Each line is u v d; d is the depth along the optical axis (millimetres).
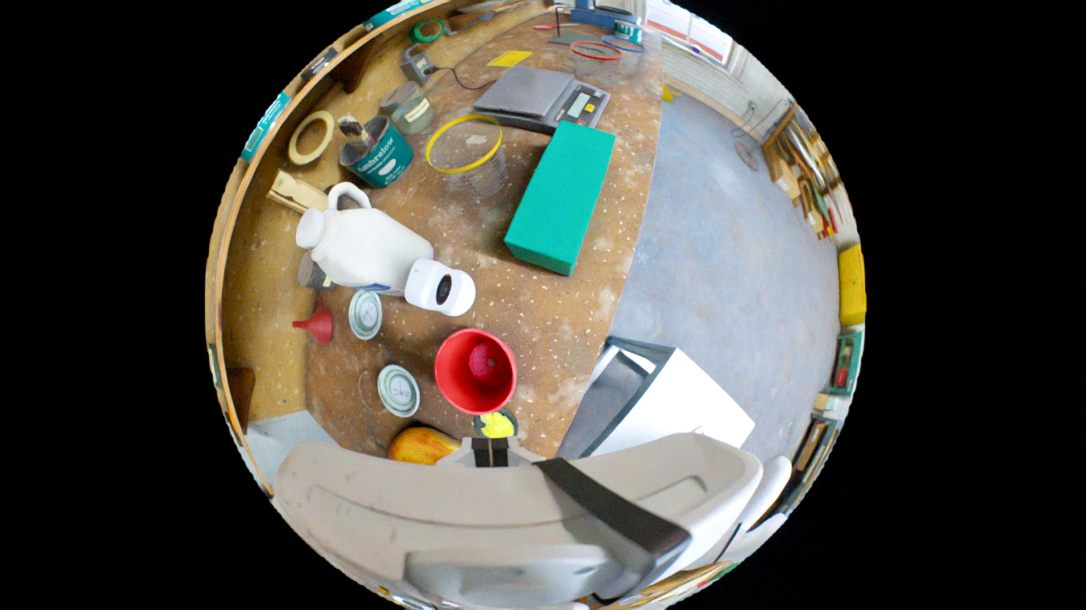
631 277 1280
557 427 388
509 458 120
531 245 323
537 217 325
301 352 427
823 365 983
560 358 397
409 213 442
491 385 395
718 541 120
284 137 147
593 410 1245
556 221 323
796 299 1129
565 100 397
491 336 312
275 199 178
